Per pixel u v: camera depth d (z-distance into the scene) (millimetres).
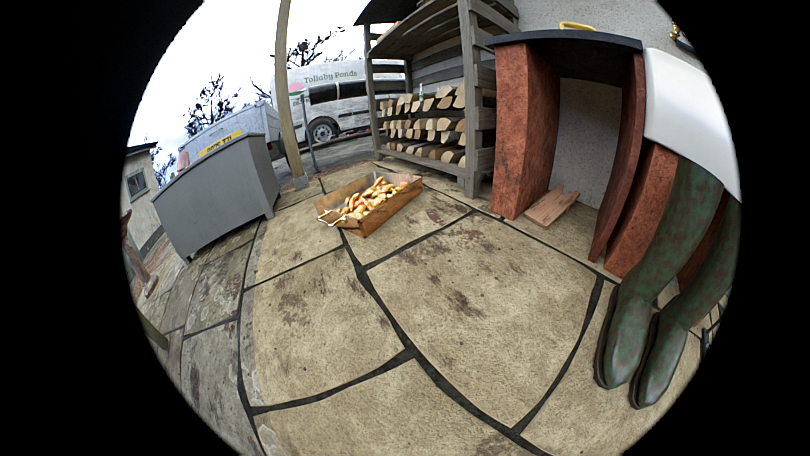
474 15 361
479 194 809
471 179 722
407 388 199
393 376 218
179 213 252
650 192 191
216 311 215
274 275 411
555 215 561
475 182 728
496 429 113
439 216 667
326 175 1318
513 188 554
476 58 465
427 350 266
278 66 588
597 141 526
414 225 627
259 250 505
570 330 243
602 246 344
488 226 595
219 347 127
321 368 209
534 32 239
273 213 738
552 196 650
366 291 394
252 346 190
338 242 558
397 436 112
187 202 296
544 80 416
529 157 507
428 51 1037
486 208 699
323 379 189
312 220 695
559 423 80
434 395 187
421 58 1127
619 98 341
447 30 700
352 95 1518
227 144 416
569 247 455
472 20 371
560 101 589
